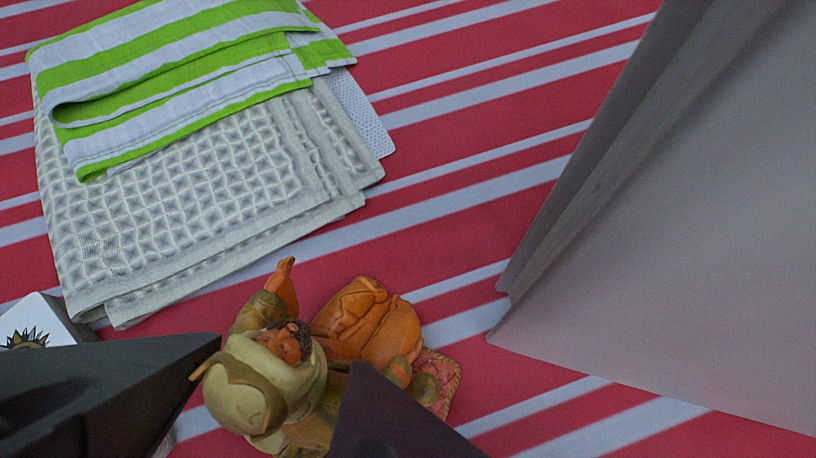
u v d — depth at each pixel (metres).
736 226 0.052
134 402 0.072
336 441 0.066
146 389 0.075
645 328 0.096
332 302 0.161
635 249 0.065
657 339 0.101
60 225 0.180
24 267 0.195
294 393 0.086
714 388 0.129
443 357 0.167
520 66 0.235
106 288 0.171
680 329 0.090
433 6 0.257
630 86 0.066
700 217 0.052
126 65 0.202
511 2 0.256
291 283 0.131
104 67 0.203
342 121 0.210
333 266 0.190
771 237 0.051
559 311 0.104
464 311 0.180
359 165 0.202
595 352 0.131
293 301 0.135
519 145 0.213
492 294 0.182
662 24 0.056
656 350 0.109
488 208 0.199
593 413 0.162
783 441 0.156
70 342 0.164
